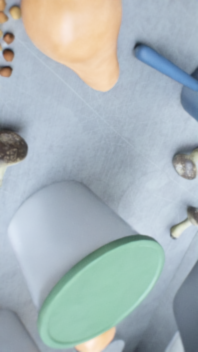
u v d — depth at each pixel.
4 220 0.372
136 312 0.693
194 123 0.458
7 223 0.376
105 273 0.317
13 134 0.303
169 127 0.435
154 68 0.340
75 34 0.226
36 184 0.368
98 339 0.508
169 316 0.708
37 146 0.342
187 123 0.450
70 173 0.386
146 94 0.383
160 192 0.504
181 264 0.673
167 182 0.500
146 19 0.330
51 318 0.309
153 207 0.516
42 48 0.242
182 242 0.633
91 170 0.402
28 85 0.302
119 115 0.378
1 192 0.349
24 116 0.316
